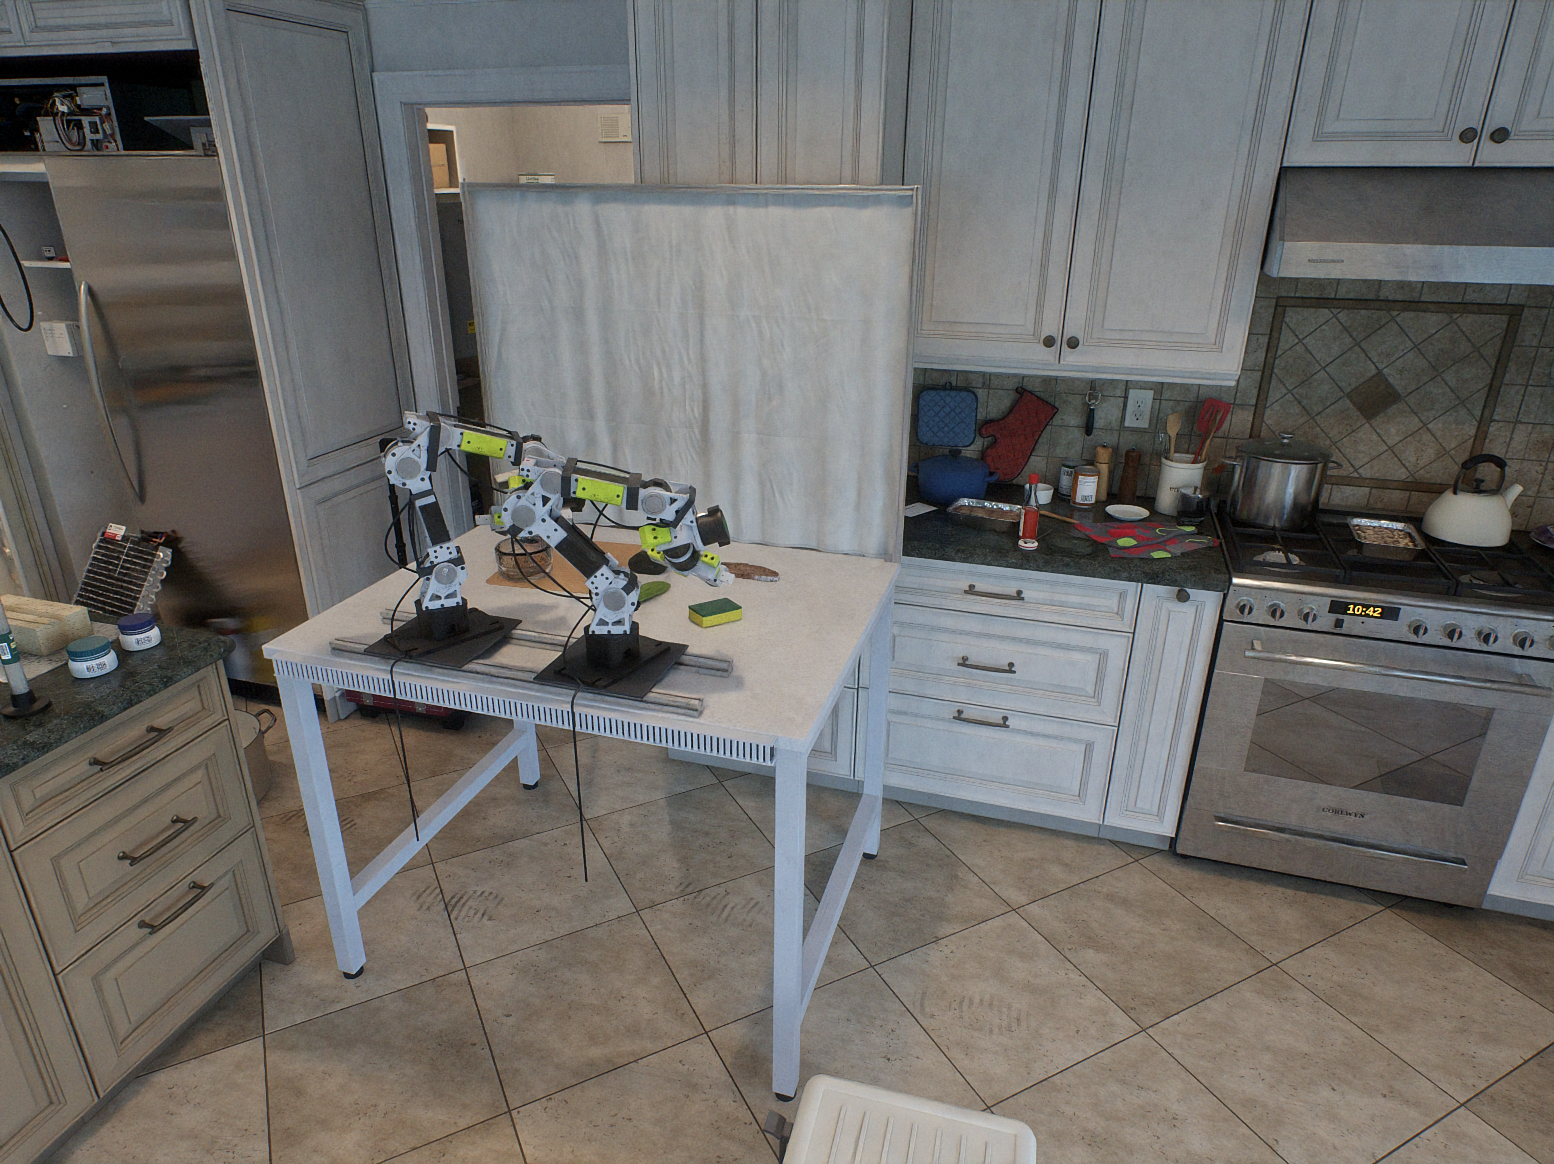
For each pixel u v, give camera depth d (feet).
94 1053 6.455
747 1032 7.477
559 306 8.488
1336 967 8.120
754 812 10.061
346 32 10.521
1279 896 8.920
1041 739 9.255
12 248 10.548
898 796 10.237
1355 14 7.288
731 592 7.706
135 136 10.032
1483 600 7.596
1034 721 9.188
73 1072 6.326
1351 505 9.512
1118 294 8.457
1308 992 7.869
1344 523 8.991
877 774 8.995
